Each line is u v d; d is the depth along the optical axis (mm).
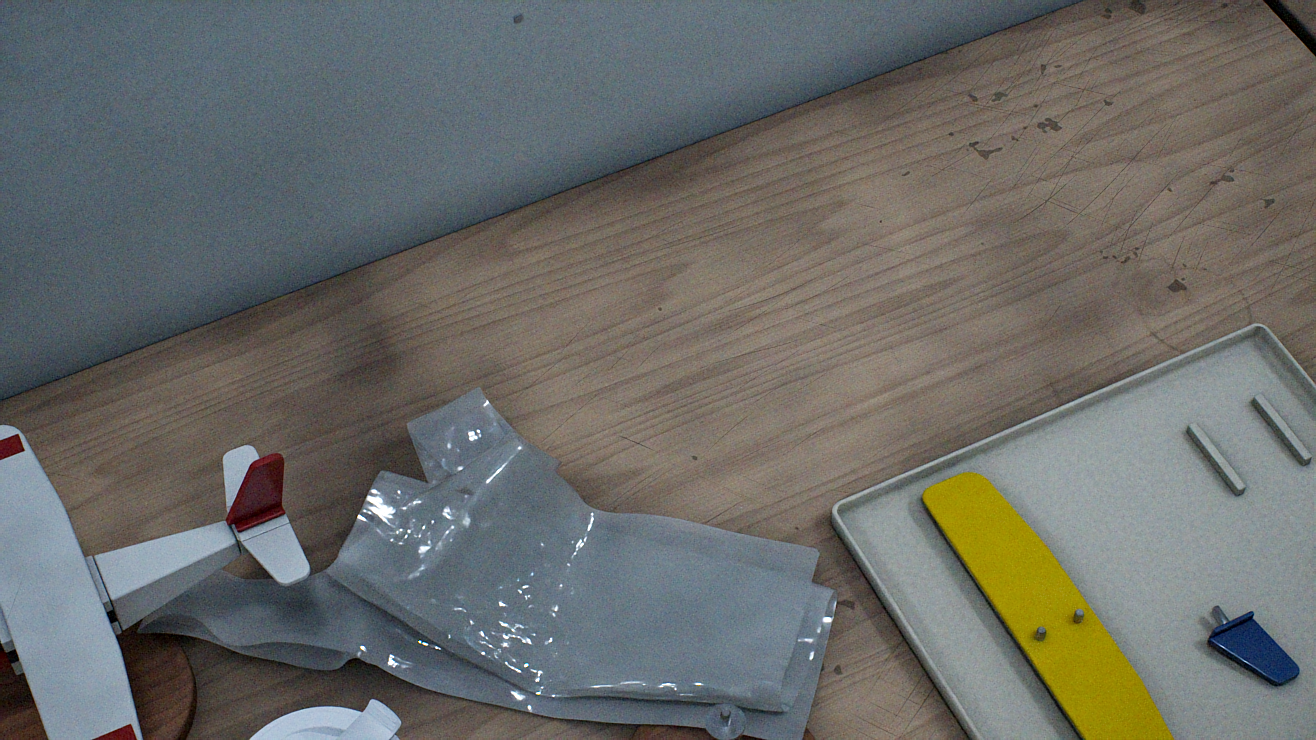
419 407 1415
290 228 1430
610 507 1368
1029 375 1428
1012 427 1384
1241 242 1496
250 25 1290
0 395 1418
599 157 1520
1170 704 1280
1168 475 1377
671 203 1519
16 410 1415
